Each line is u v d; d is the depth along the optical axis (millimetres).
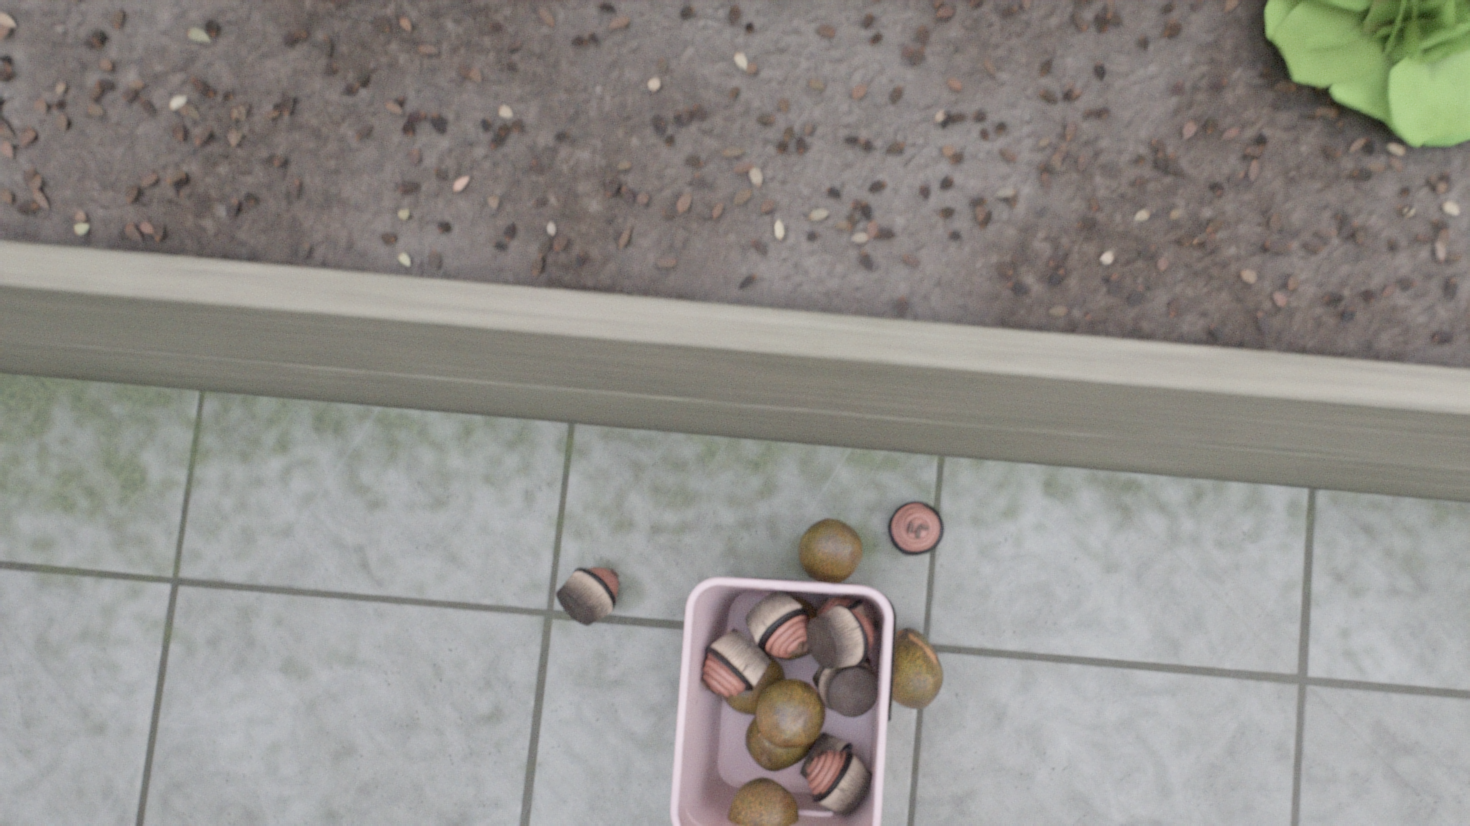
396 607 919
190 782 905
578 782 907
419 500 926
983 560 924
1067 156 622
